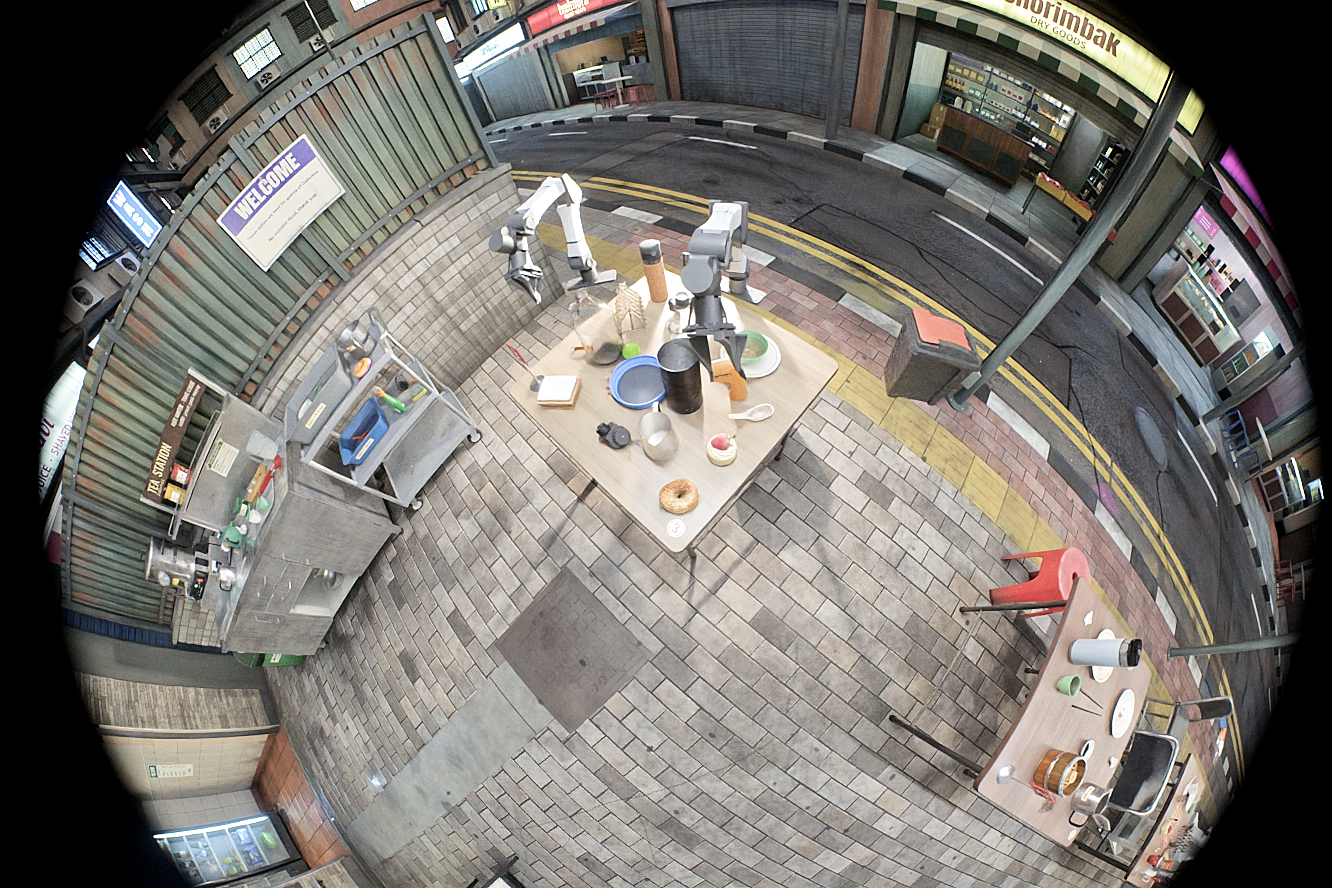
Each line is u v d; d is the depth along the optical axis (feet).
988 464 4.889
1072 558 2.774
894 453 5.200
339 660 4.745
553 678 4.500
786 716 3.994
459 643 4.797
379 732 4.136
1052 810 1.033
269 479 3.119
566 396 3.174
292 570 3.456
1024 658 3.547
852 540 4.793
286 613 3.510
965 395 5.050
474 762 3.966
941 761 3.242
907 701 3.767
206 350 1.836
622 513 5.357
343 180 2.438
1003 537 4.388
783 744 3.831
